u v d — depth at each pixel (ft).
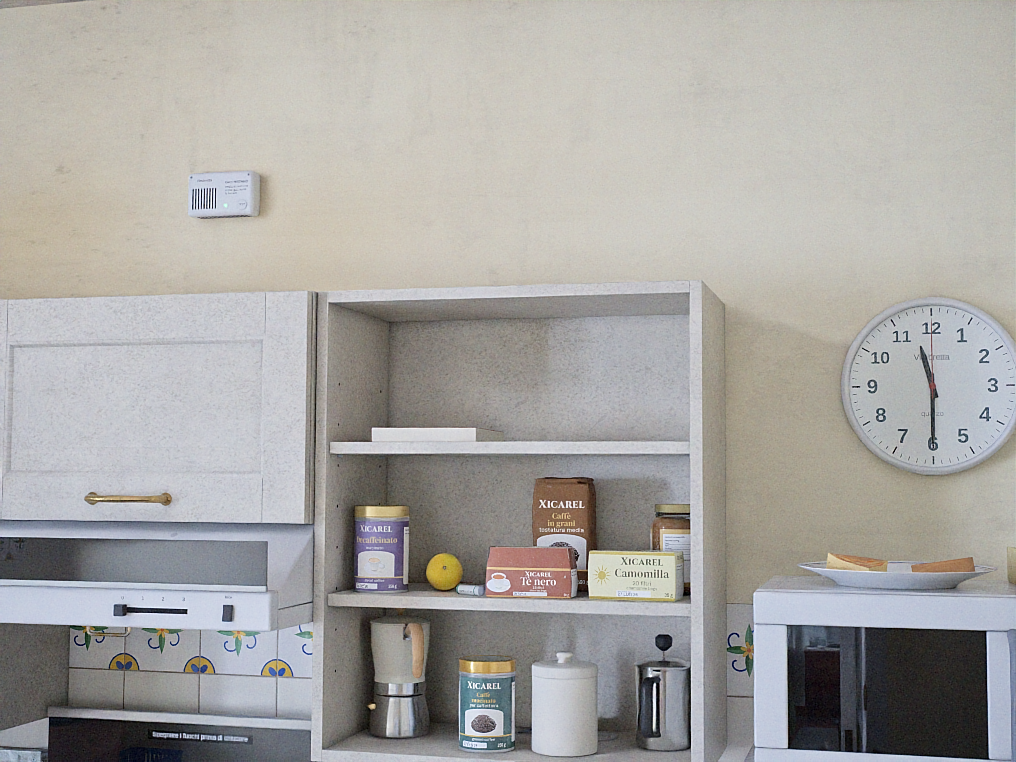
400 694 7.519
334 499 7.374
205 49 8.713
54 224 8.897
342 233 8.402
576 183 8.061
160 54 8.789
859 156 7.672
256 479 7.253
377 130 8.390
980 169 7.508
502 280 8.133
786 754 5.890
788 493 7.646
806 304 7.690
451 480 8.057
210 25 8.715
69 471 7.549
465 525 8.019
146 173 8.758
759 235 7.779
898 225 7.595
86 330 7.558
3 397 7.658
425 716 7.585
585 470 7.866
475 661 7.149
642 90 8.000
